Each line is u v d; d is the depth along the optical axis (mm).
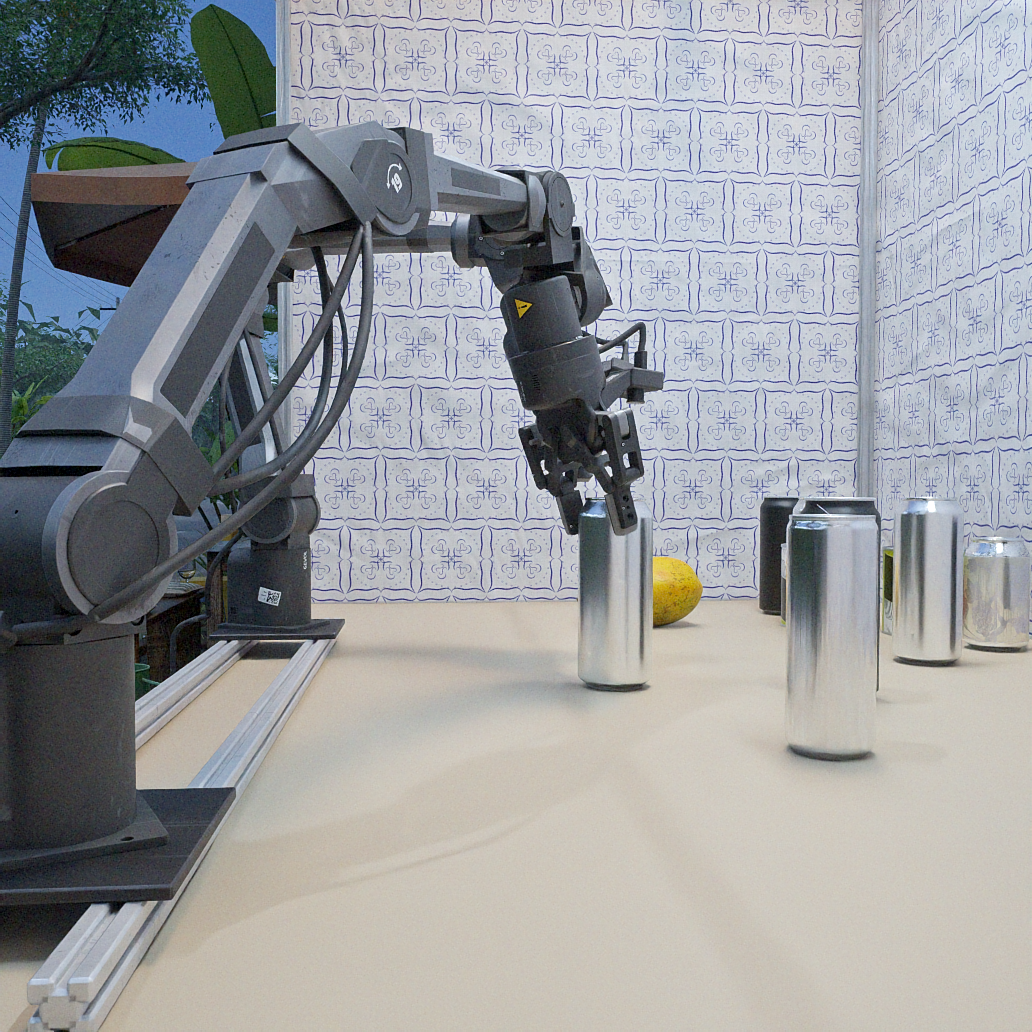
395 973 364
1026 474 1214
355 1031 325
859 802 567
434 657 1064
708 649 1121
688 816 542
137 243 4524
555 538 1606
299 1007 340
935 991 352
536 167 1585
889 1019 333
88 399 444
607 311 1602
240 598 1097
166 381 454
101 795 417
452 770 631
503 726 750
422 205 614
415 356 1578
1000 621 1096
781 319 1627
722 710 806
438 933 397
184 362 463
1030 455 1206
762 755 668
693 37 1600
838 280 1634
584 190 1593
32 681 401
